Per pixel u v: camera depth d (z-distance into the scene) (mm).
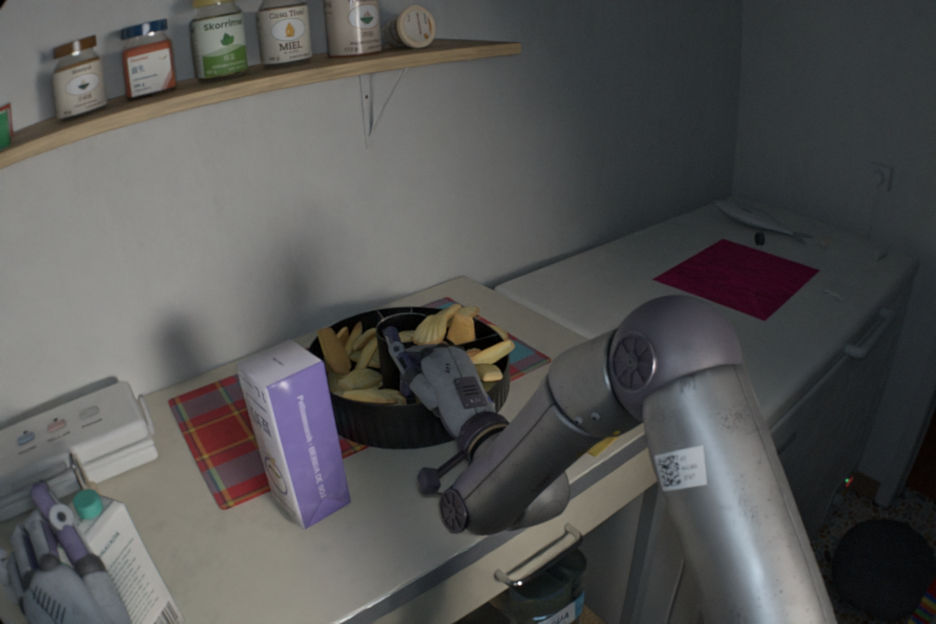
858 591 1403
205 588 644
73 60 740
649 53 1486
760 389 962
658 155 1643
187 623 597
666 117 1612
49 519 344
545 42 1275
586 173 1490
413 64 850
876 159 1511
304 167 1050
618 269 1376
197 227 966
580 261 1420
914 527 1651
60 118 703
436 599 712
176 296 982
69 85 629
